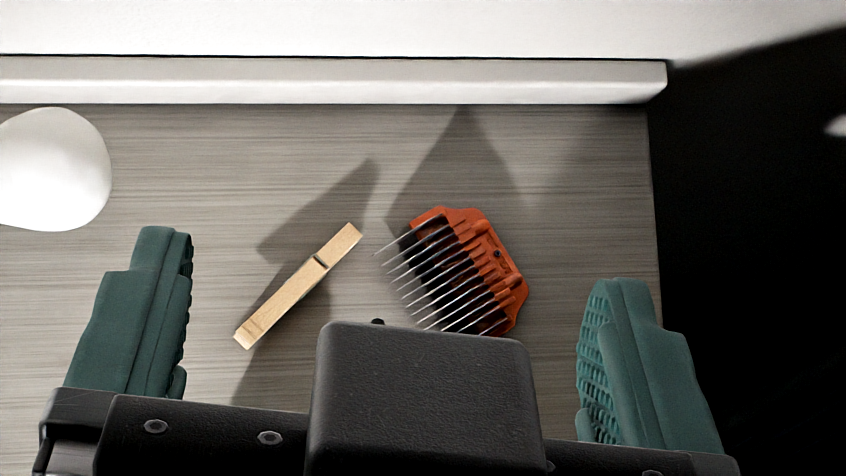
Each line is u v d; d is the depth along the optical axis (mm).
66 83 635
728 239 1150
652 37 660
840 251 1232
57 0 575
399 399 179
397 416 176
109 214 662
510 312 686
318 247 679
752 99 767
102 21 601
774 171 931
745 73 721
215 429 205
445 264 680
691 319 1594
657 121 799
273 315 657
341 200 683
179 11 594
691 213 1044
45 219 618
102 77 637
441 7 607
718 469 227
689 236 1129
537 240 699
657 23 641
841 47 689
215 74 647
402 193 689
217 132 675
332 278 679
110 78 638
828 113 802
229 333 667
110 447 199
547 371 694
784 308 1554
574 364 697
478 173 697
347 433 172
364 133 688
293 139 682
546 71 677
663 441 236
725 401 1652
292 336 672
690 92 748
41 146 602
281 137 681
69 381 228
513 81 673
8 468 642
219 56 652
